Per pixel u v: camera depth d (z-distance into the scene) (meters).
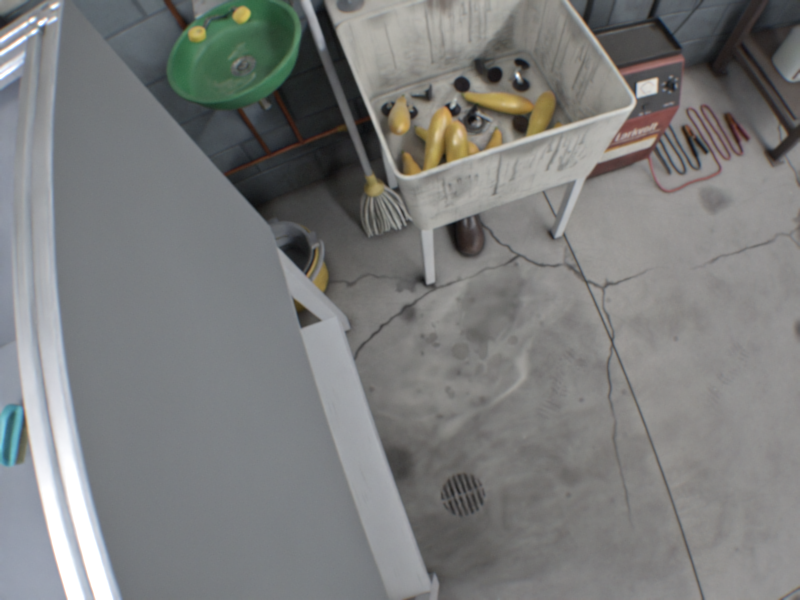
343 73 1.439
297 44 0.904
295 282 1.209
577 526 1.569
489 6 1.188
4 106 0.474
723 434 1.586
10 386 1.005
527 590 1.531
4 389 1.004
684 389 1.642
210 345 0.534
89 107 0.404
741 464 1.551
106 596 0.245
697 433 1.599
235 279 0.697
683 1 1.509
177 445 0.389
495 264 1.818
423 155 1.339
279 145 1.664
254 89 0.886
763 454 1.549
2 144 0.524
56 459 0.278
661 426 1.621
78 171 0.363
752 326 1.666
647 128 1.538
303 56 1.313
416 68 1.337
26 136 0.339
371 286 1.841
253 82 0.975
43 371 0.294
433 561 1.587
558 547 1.558
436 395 1.725
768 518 1.488
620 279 1.761
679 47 1.307
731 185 1.807
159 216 0.506
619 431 1.633
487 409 1.697
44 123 0.339
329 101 1.540
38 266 0.304
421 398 1.727
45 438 0.275
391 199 1.725
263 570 0.442
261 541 0.467
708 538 1.502
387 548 1.394
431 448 1.683
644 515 1.552
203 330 0.529
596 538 1.552
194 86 0.982
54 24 0.373
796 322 1.648
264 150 1.628
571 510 1.585
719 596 1.441
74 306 0.313
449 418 1.702
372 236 1.888
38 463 0.269
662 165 1.854
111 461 0.296
